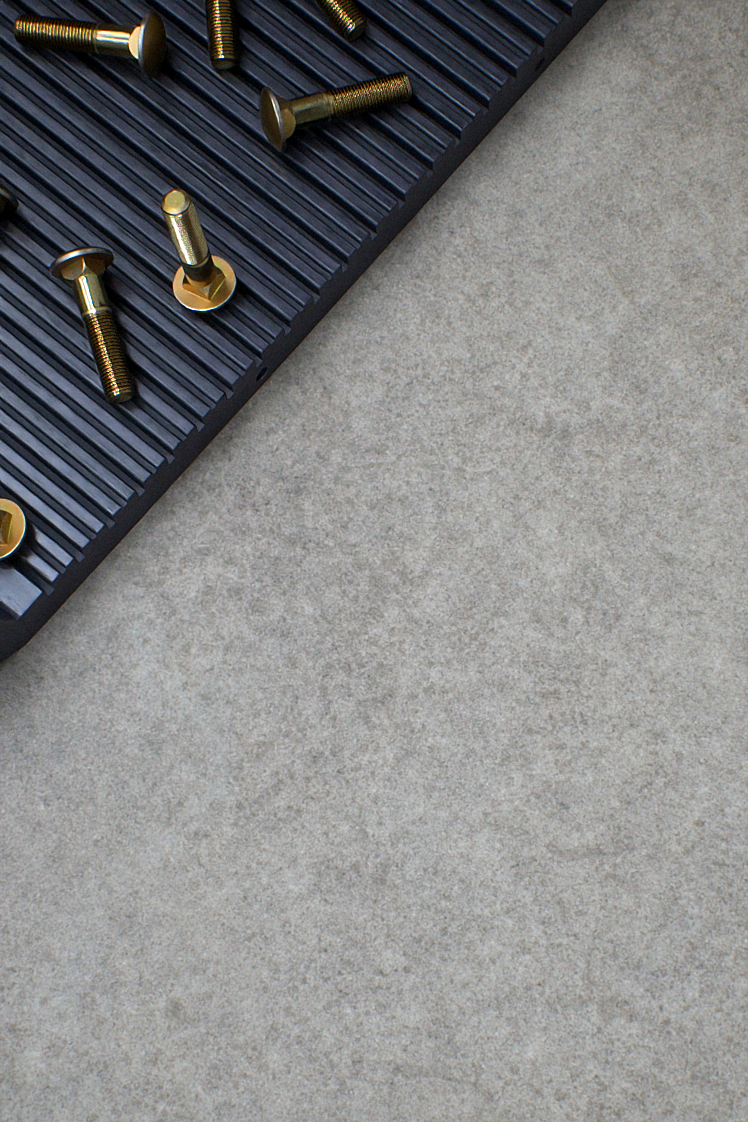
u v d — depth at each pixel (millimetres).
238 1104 797
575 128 889
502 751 826
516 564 844
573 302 871
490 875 815
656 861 814
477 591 842
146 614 843
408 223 881
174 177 863
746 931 807
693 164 884
